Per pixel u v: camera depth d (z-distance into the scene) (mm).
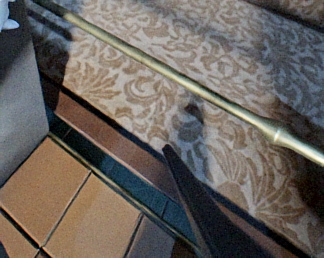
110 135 428
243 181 415
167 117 486
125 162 398
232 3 894
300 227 376
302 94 596
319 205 406
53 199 334
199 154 439
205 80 580
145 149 430
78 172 365
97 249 303
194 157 433
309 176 441
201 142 457
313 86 622
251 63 652
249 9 879
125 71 561
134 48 412
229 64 635
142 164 400
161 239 321
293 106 560
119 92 513
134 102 500
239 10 866
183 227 347
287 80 624
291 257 338
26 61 276
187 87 375
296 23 854
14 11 229
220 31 745
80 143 413
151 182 381
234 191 400
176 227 346
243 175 423
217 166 427
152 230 327
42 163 366
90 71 544
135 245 312
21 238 298
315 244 362
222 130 484
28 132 346
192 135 465
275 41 756
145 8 770
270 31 796
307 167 454
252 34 765
